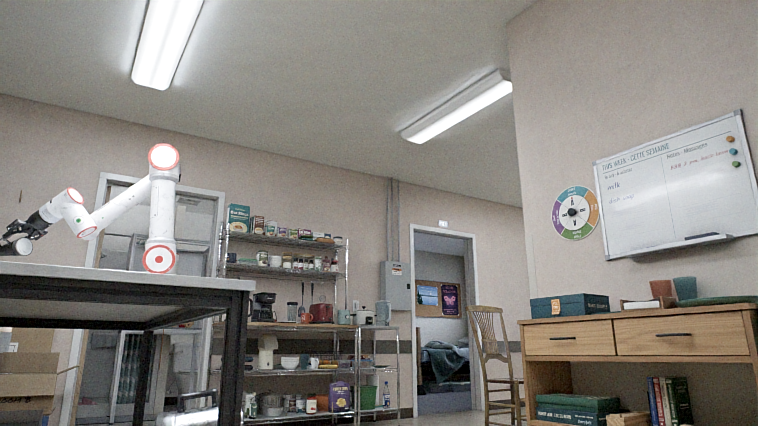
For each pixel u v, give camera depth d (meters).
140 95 3.733
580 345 1.835
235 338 1.167
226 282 1.168
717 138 1.806
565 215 2.342
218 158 4.512
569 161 2.383
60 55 3.213
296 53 3.220
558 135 2.464
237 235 4.286
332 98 3.799
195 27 2.951
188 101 3.830
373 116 4.094
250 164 4.674
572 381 2.168
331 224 5.005
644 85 2.103
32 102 3.781
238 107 3.931
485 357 4.132
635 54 2.162
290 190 4.842
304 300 4.640
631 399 1.931
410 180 5.635
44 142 3.762
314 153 4.855
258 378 4.228
